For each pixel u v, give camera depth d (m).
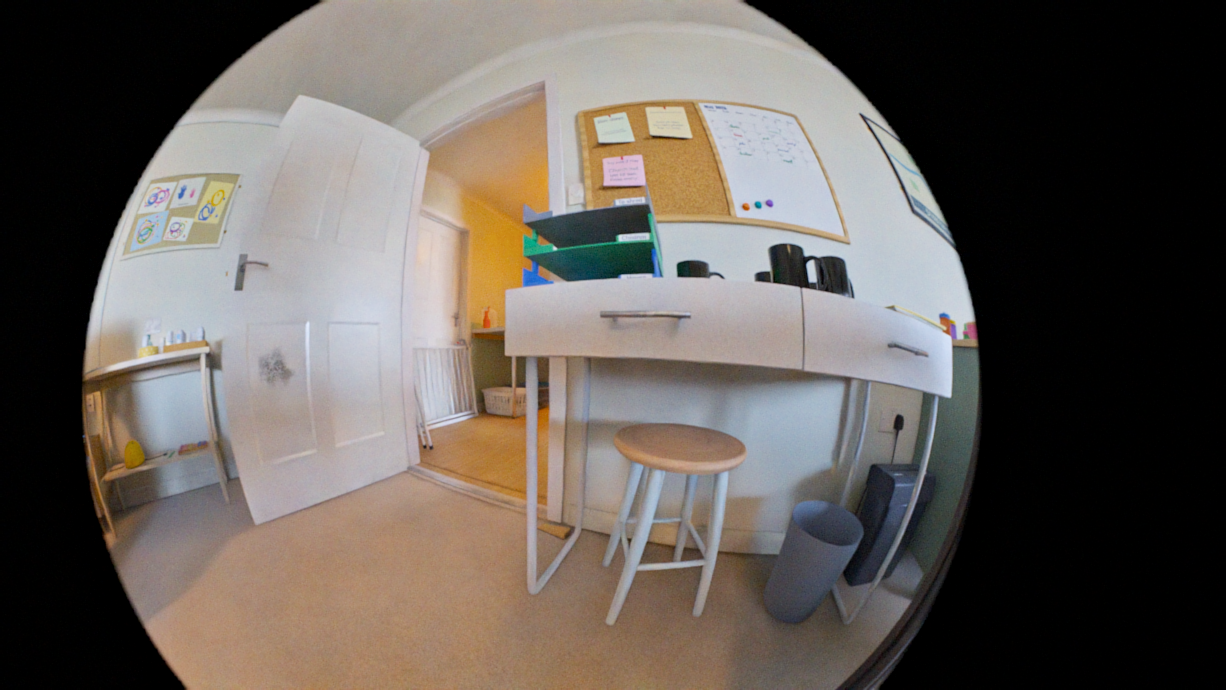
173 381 0.589
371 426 1.244
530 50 0.683
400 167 1.095
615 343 0.410
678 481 0.796
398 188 1.133
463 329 2.853
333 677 0.271
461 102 0.968
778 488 0.626
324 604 0.476
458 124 1.041
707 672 0.312
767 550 0.633
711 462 0.412
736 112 0.420
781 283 0.317
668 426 0.659
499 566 0.762
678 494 0.799
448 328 2.732
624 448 0.522
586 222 0.482
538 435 2.213
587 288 0.417
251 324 0.668
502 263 3.279
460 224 2.530
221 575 0.359
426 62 0.687
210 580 0.306
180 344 0.483
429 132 1.086
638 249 0.435
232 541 0.532
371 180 0.981
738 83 0.343
